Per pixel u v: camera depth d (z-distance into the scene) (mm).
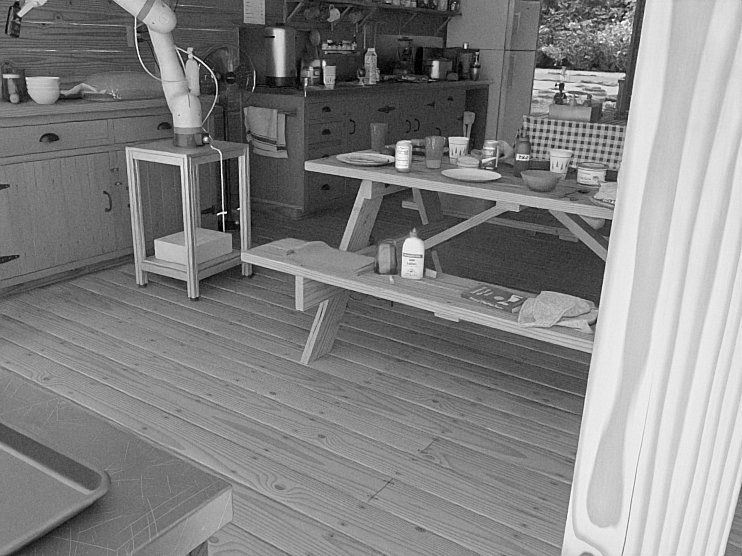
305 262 2602
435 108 6195
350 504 1955
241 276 3775
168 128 3869
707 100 528
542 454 2228
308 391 2572
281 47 4748
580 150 4760
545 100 16393
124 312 3234
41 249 3408
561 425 2402
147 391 2530
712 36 516
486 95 7030
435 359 2869
